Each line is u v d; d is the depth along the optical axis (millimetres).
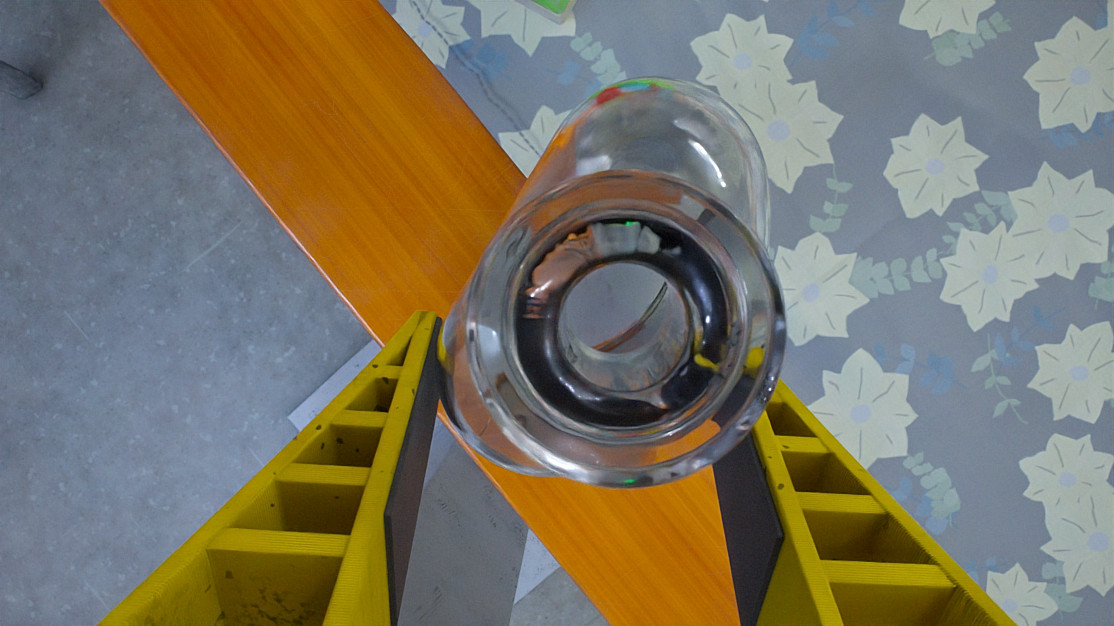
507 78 263
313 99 266
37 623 1084
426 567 497
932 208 261
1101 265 261
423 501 566
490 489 700
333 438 121
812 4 258
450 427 273
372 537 100
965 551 270
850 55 259
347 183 267
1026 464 267
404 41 264
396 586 114
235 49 265
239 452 1058
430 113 265
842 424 268
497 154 265
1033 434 266
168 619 93
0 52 1029
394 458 114
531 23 261
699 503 272
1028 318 263
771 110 261
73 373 1057
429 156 266
